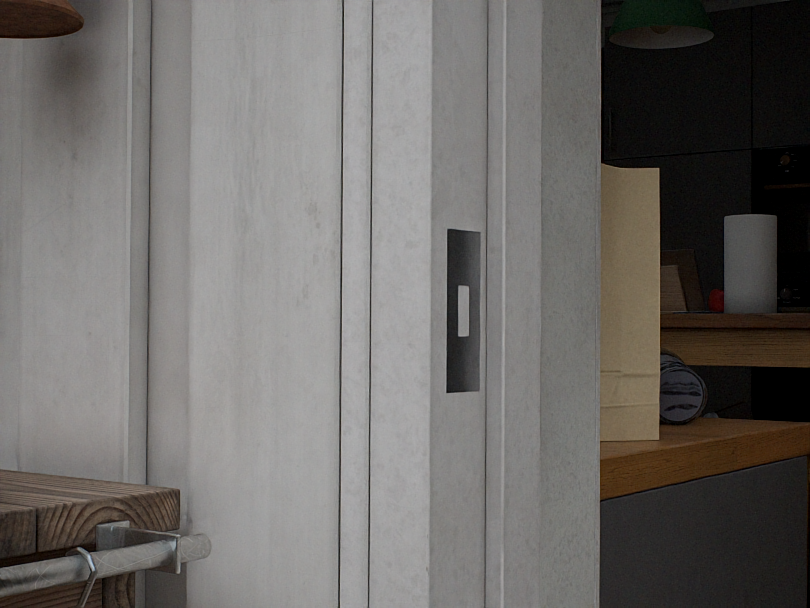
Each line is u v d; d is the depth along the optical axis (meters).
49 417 0.977
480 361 0.823
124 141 0.935
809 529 2.904
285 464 0.839
